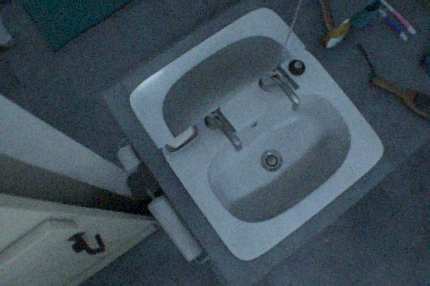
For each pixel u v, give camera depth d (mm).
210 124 971
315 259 1724
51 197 942
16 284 815
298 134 1120
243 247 917
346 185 949
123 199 1507
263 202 1073
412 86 1019
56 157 761
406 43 1050
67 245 807
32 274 834
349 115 991
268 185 1088
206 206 941
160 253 1739
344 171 957
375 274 1702
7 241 515
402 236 1741
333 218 939
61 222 592
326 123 1076
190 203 952
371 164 960
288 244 926
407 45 1048
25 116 559
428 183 1798
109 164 1022
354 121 987
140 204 1792
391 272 1703
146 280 1711
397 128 991
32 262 627
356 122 987
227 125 836
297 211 936
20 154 648
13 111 527
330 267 1714
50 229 540
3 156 613
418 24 1065
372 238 1742
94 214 744
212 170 1036
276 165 1102
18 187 758
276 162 1104
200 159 969
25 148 642
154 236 1757
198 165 965
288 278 1706
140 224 1272
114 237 1151
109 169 1059
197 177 958
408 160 1826
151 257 1735
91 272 1409
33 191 830
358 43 1050
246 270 913
